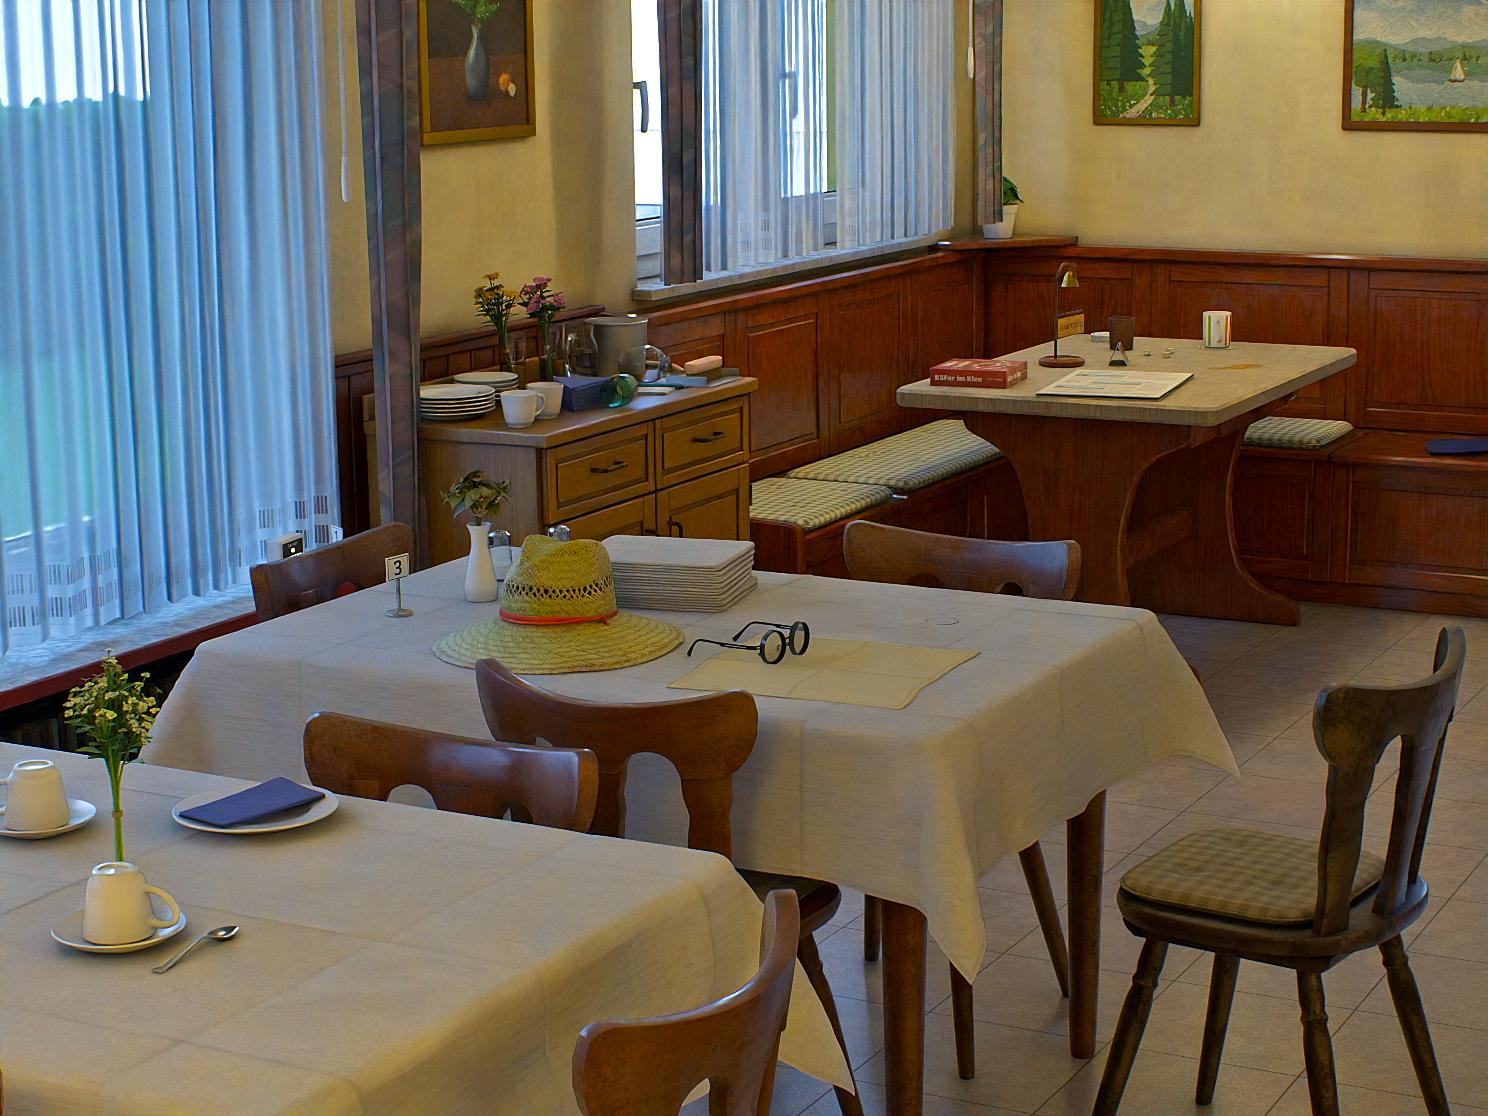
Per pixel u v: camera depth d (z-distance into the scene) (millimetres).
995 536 7719
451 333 6086
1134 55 8262
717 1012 2520
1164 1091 4345
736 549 4505
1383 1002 4714
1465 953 4949
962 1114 4267
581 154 6530
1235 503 7862
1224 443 7527
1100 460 6797
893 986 3800
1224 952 3824
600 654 4048
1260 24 8072
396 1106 2550
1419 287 7916
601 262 6654
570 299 6542
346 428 5762
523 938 2876
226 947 2857
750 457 7285
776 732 3742
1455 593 7630
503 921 2930
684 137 6589
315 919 2942
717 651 4136
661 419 5980
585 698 3887
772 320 7314
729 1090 2580
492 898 3006
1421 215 7949
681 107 6520
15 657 4799
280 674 4143
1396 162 7955
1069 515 6865
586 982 2854
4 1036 2613
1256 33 8083
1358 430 8028
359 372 5766
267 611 4459
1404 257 7915
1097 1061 4473
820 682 3937
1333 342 8068
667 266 6544
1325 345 8090
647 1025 2452
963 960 3564
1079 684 4082
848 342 7742
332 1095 2477
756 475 7308
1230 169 8198
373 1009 2676
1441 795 5929
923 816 3633
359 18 5385
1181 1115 4250
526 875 3085
